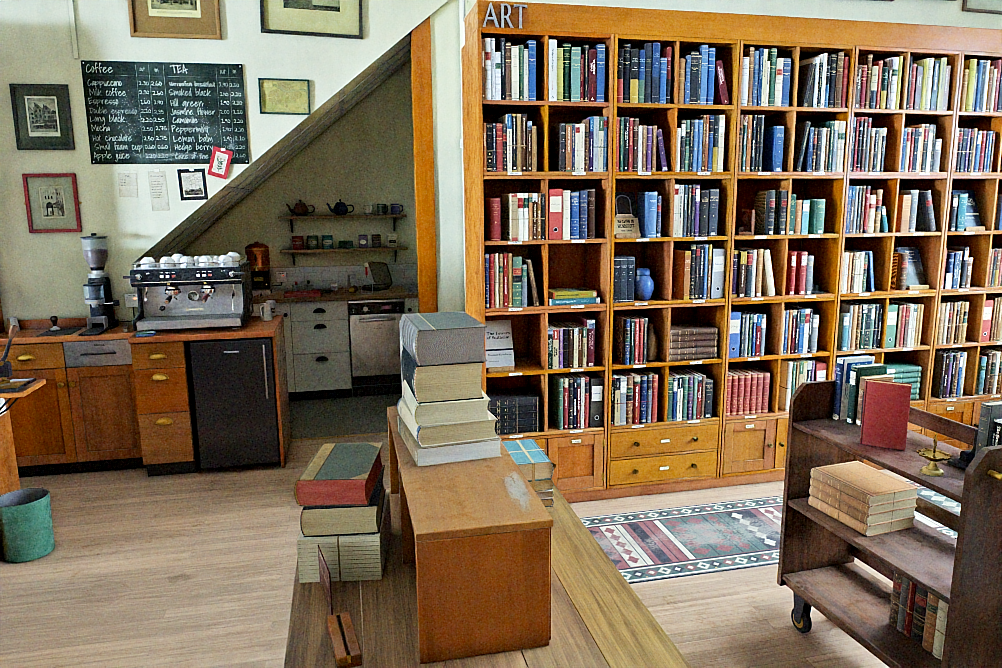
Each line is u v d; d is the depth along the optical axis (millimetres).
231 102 4555
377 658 1451
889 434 2381
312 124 5185
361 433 5224
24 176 4364
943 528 3619
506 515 1455
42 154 4382
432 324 1766
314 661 1442
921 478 2130
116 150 4460
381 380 6253
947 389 4431
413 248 6589
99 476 4437
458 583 1416
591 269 4024
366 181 6393
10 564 3352
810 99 3912
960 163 4158
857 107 3941
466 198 3943
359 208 6421
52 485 4298
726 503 3953
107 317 4494
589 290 3844
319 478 1727
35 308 4527
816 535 2812
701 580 3167
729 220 3887
